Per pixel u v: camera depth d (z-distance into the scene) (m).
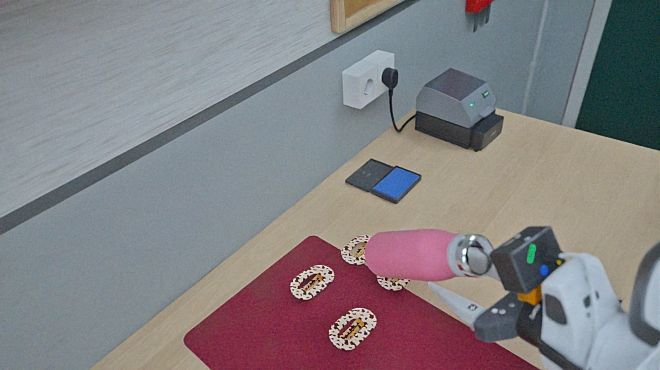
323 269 0.917
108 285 0.784
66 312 0.742
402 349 0.795
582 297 0.470
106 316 0.803
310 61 0.983
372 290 0.894
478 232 1.000
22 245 0.654
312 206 1.097
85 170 0.686
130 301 0.831
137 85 0.703
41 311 0.709
